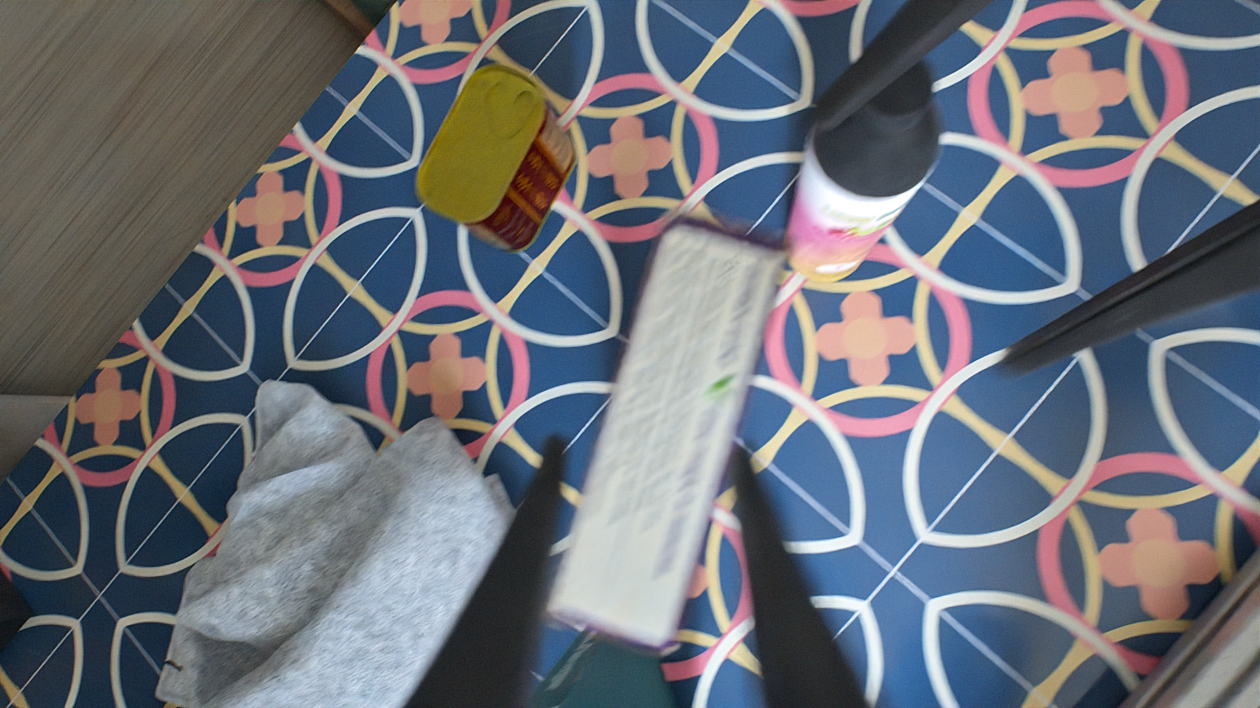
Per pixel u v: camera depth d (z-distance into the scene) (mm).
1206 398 369
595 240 448
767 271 123
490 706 83
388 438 457
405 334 465
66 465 504
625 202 447
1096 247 389
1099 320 114
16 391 1019
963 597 379
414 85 489
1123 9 403
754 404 414
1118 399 377
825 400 407
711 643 401
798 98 434
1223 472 363
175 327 501
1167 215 384
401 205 479
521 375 445
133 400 500
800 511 401
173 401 493
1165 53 396
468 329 457
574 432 433
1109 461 374
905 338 402
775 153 432
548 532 111
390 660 388
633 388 122
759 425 412
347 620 368
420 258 470
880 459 396
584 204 452
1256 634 325
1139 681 358
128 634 475
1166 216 384
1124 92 397
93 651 479
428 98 486
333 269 482
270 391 454
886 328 405
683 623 405
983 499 383
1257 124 381
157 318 505
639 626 118
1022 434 384
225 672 406
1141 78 396
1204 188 382
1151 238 384
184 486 482
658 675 387
